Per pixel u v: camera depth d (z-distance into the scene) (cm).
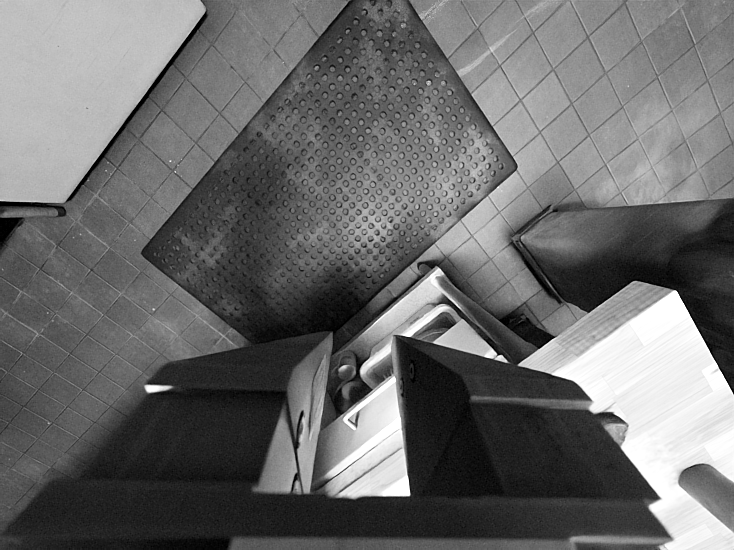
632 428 33.3
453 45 92.9
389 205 108.8
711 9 93.2
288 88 93.7
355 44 91.6
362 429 46.5
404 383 10.2
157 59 83.3
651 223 62.6
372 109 96.7
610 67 97.2
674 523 39.7
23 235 106.0
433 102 96.9
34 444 138.1
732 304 44.1
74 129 80.7
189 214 105.9
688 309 52.8
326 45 90.3
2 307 114.8
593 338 30.0
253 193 103.8
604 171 108.5
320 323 122.5
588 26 93.1
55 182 89.3
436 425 6.2
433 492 6.3
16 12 54.5
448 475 5.4
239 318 121.3
